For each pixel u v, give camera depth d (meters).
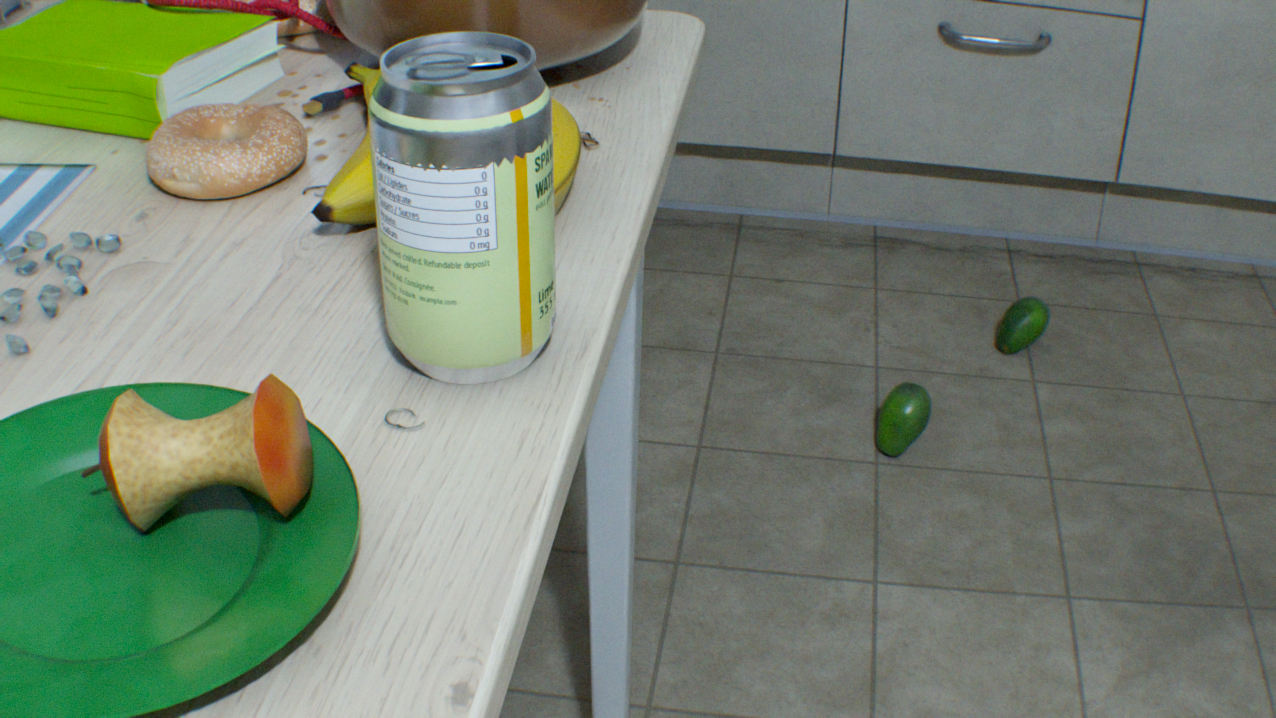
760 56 2.057
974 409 1.782
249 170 0.631
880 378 1.846
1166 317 1.999
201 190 0.629
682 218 2.260
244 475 0.396
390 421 0.482
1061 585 1.477
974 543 1.544
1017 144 2.062
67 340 0.527
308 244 0.599
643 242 0.630
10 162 0.685
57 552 0.406
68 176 0.662
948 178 2.183
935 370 1.865
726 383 1.833
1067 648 1.388
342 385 0.501
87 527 0.418
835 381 1.839
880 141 2.100
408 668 0.376
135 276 0.573
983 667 1.368
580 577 1.495
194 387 0.473
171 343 0.525
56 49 0.721
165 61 0.686
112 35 0.741
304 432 0.420
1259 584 1.463
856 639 1.409
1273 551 1.514
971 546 1.539
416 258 0.470
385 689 0.369
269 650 0.361
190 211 0.629
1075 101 2.006
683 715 1.317
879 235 2.217
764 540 1.551
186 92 0.700
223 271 0.577
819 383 1.835
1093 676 1.350
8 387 0.496
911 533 1.561
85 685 0.348
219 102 0.732
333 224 0.616
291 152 0.649
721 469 1.668
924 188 2.200
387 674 0.374
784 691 1.345
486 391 0.499
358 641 0.385
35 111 0.723
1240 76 1.929
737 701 1.333
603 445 1.004
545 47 0.716
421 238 0.464
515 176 0.458
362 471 0.456
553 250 0.497
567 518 1.584
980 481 1.646
